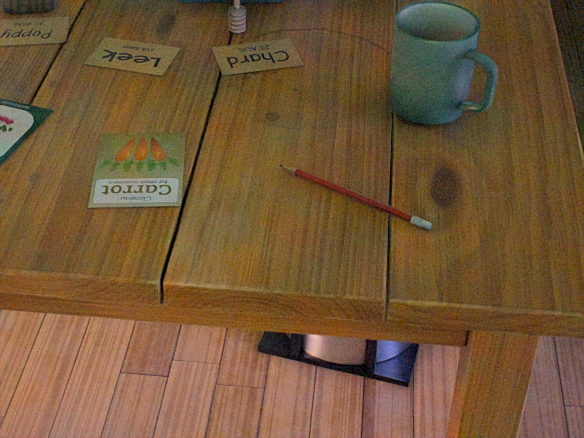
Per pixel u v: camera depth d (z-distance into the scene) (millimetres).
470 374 941
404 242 884
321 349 1747
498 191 942
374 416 1683
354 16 1202
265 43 1146
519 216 913
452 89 996
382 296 832
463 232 895
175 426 1664
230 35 1168
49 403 1700
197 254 870
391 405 1702
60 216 908
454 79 989
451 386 1736
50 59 1120
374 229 898
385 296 834
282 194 935
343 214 913
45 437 1645
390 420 1677
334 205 923
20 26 1171
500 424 978
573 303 827
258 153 985
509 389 948
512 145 999
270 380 1743
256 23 1187
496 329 835
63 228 895
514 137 1010
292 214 913
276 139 1004
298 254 871
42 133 1009
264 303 845
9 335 1821
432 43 963
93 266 857
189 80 1088
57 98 1058
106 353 1788
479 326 835
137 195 929
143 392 1719
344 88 1078
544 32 1176
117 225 899
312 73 1101
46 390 1722
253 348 1801
